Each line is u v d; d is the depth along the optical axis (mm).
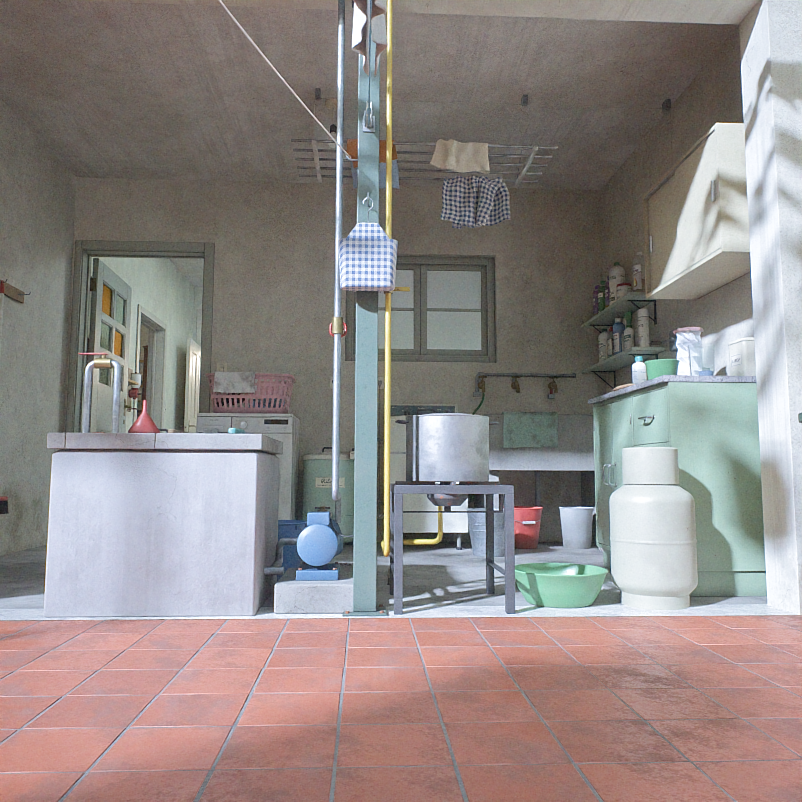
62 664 1777
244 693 1554
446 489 2467
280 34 3431
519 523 4518
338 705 1473
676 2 2736
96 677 1667
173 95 3991
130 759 1193
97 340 5208
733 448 2846
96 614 2355
